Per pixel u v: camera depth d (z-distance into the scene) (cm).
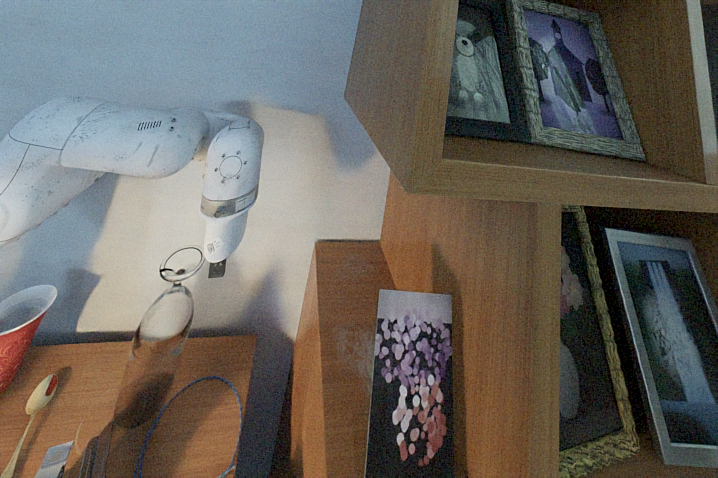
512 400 25.6
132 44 56.2
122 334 47.6
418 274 44.4
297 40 65.9
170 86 56.7
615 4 51.7
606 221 57.2
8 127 48.5
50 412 35.9
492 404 27.3
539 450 23.4
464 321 33.2
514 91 42.0
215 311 51.8
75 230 48.4
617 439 32.3
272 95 62.0
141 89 55.2
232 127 36.0
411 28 32.9
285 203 58.6
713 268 42.5
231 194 32.1
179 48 58.5
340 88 66.6
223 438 36.8
